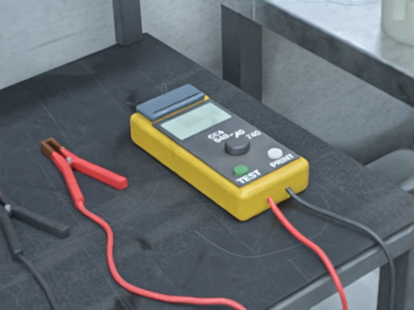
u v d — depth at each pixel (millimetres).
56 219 1062
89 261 1009
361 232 1032
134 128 1147
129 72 1291
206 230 1041
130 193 1093
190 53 1461
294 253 1010
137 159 1142
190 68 1295
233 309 950
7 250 1025
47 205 1081
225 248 1018
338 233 1032
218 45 1488
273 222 1049
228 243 1024
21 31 1271
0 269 1003
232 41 1436
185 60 1311
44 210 1074
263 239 1028
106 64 1308
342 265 1001
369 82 1230
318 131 1715
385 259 1034
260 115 1206
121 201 1083
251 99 1234
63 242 1032
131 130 1156
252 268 994
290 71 1608
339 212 1059
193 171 1081
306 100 1662
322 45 1273
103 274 993
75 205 1075
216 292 969
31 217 1048
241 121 1127
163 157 1120
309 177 1107
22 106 1235
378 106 1788
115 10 1323
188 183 1105
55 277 991
